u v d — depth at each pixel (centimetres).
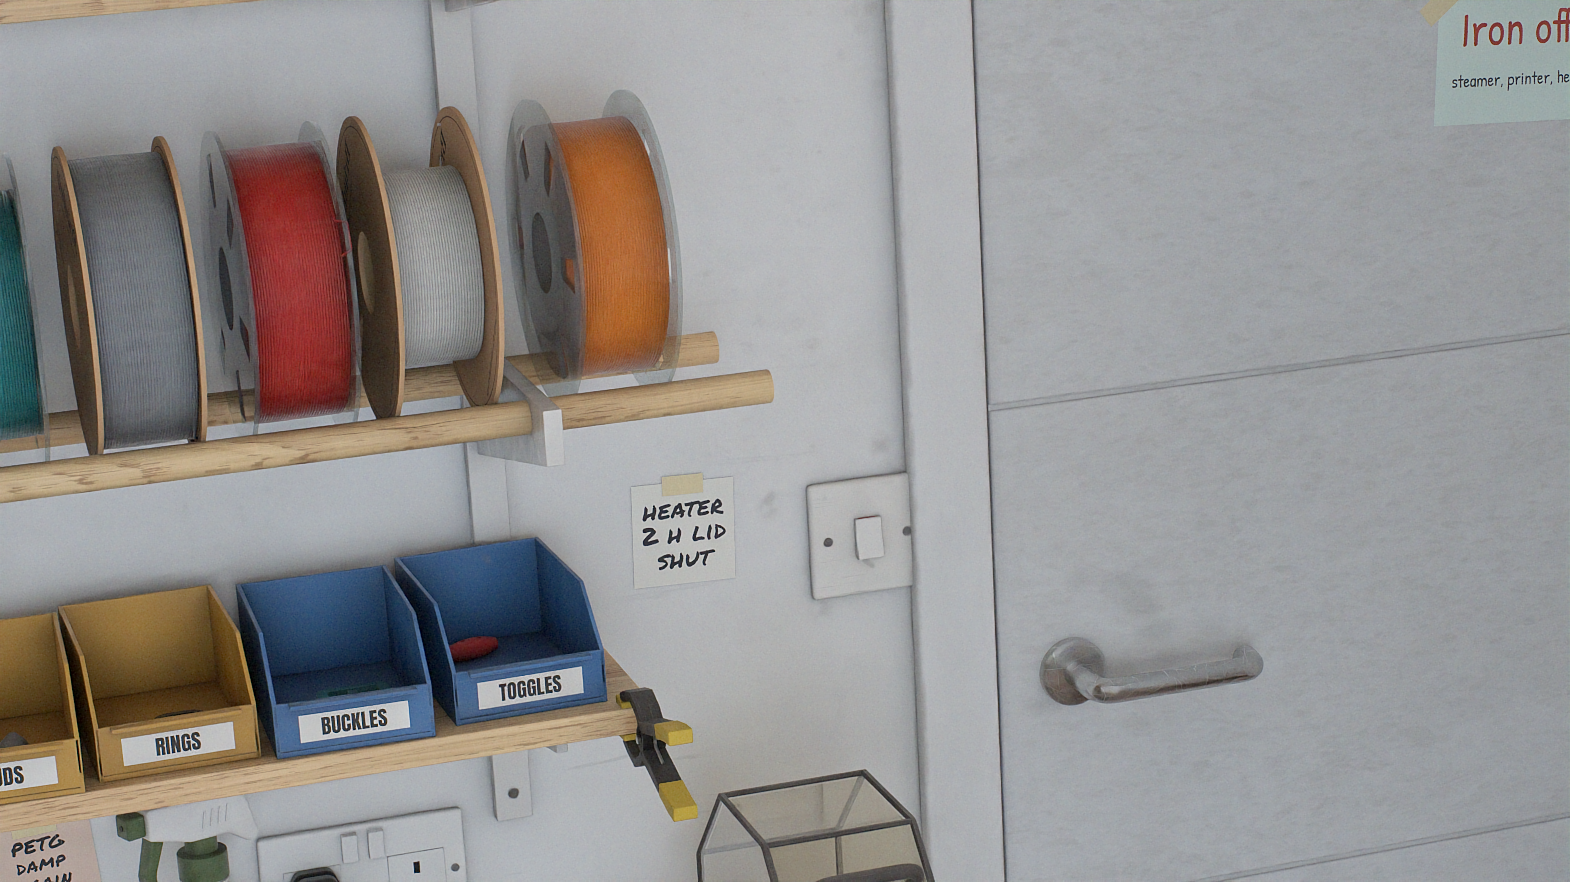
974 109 229.4
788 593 235.5
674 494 230.9
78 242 193.8
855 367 233.1
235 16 213.7
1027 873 247.3
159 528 220.2
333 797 228.5
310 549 223.8
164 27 212.5
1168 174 237.3
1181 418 242.3
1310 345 244.2
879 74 228.4
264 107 215.7
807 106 227.4
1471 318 247.9
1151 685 239.3
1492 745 257.6
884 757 241.0
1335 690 251.9
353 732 207.1
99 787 202.9
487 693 210.6
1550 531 254.6
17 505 216.8
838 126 228.4
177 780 203.8
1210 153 237.9
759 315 229.9
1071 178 235.0
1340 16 238.6
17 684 214.8
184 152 214.8
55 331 214.9
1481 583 253.7
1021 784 245.3
